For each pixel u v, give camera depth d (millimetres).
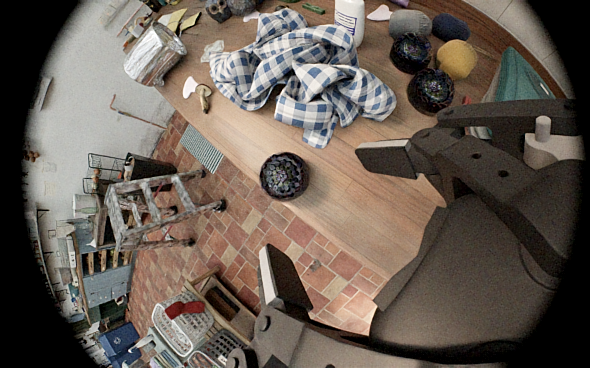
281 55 169
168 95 325
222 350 613
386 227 190
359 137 212
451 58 157
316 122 193
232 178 1277
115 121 986
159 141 1592
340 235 201
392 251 184
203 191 1328
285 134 235
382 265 184
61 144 521
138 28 563
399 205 190
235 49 291
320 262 1050
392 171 78
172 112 1554
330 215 207
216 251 1226
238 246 1189
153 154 1594
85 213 749
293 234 1113
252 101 246
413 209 185
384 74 216
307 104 173
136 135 1279
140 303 1436
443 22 165
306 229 1099
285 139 234
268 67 181
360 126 214
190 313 693
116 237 562
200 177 1300
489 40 162
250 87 227
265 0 308
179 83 320
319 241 1070
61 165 564
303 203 216
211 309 795
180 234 1339
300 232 1105
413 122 199
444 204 176
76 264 628
